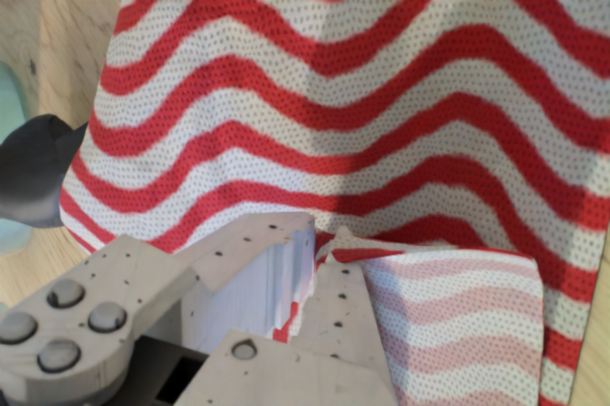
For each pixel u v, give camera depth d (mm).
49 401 93
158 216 190
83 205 196
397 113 168
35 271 408
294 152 175
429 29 157
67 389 93
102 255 117
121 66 181
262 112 171
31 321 99
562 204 153
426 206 180
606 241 147
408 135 173
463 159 170
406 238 187
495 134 162
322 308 131
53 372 92
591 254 149
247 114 172
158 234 192
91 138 189
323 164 179
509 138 160
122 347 99
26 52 382
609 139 143
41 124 296
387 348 192
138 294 109
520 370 163
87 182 192
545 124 154
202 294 124
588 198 148
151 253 119
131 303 107
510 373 165
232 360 103
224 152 178
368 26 157
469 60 159
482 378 172
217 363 102
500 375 167
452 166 172
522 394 164
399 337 187
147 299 108
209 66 172
